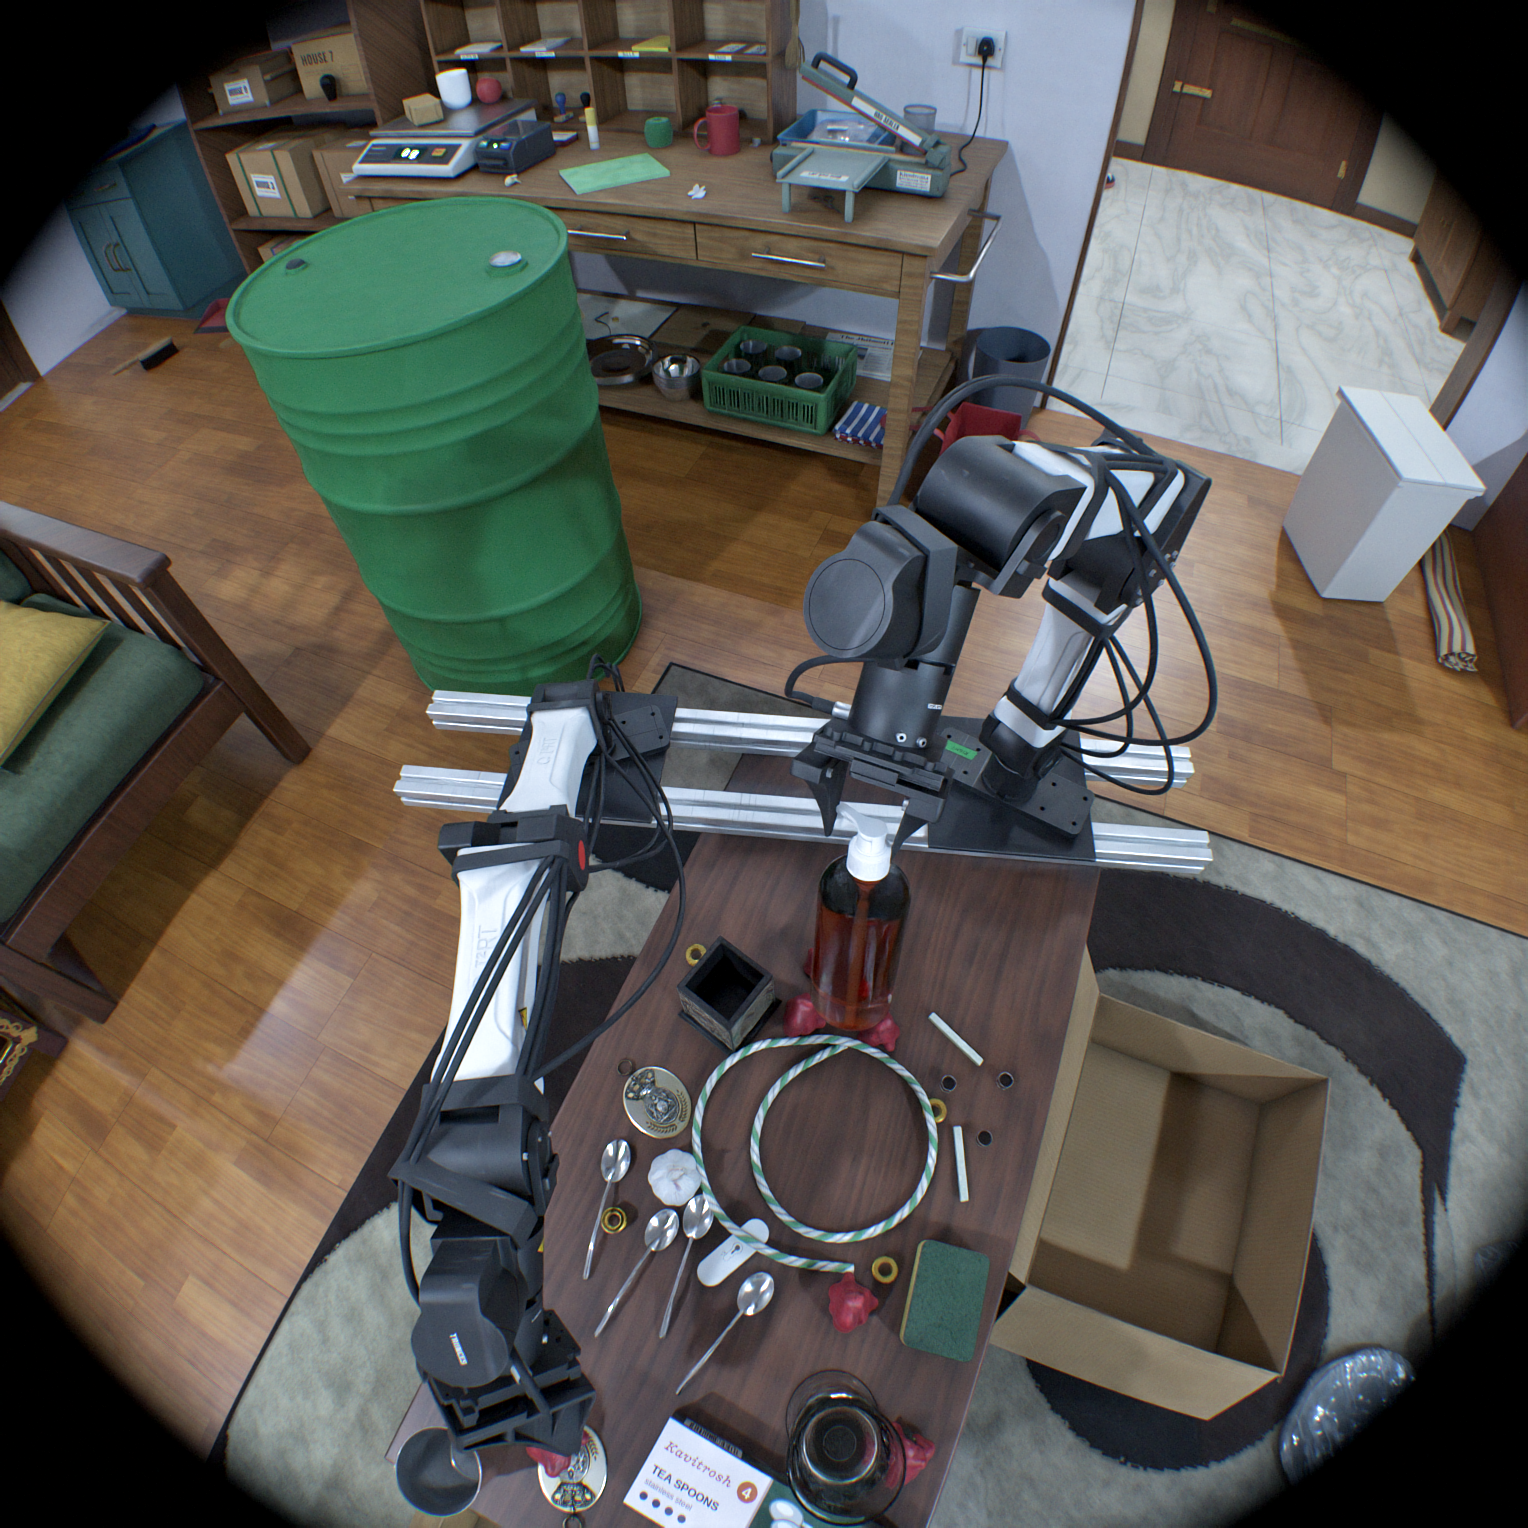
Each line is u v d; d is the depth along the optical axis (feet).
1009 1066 2.682
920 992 2.837
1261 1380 2.953
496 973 1.600
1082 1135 4.145
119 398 8.972
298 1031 4.575
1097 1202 3.949
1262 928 4.782
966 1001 2.814
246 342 3.589
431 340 3.588
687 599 6.534
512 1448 2.067
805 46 6.099
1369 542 5.841
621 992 2.861
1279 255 10.483
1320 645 6.132
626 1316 2.280
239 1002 4.673
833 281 5.400
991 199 6.600
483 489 4.333
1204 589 6.496
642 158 5.833
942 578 1.341
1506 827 5.138
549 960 1.731
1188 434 7.758
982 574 1.442
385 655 6.266
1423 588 6.511
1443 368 8.809
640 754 3.080
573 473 4.738
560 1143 2.573
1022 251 6.862
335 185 7.464
